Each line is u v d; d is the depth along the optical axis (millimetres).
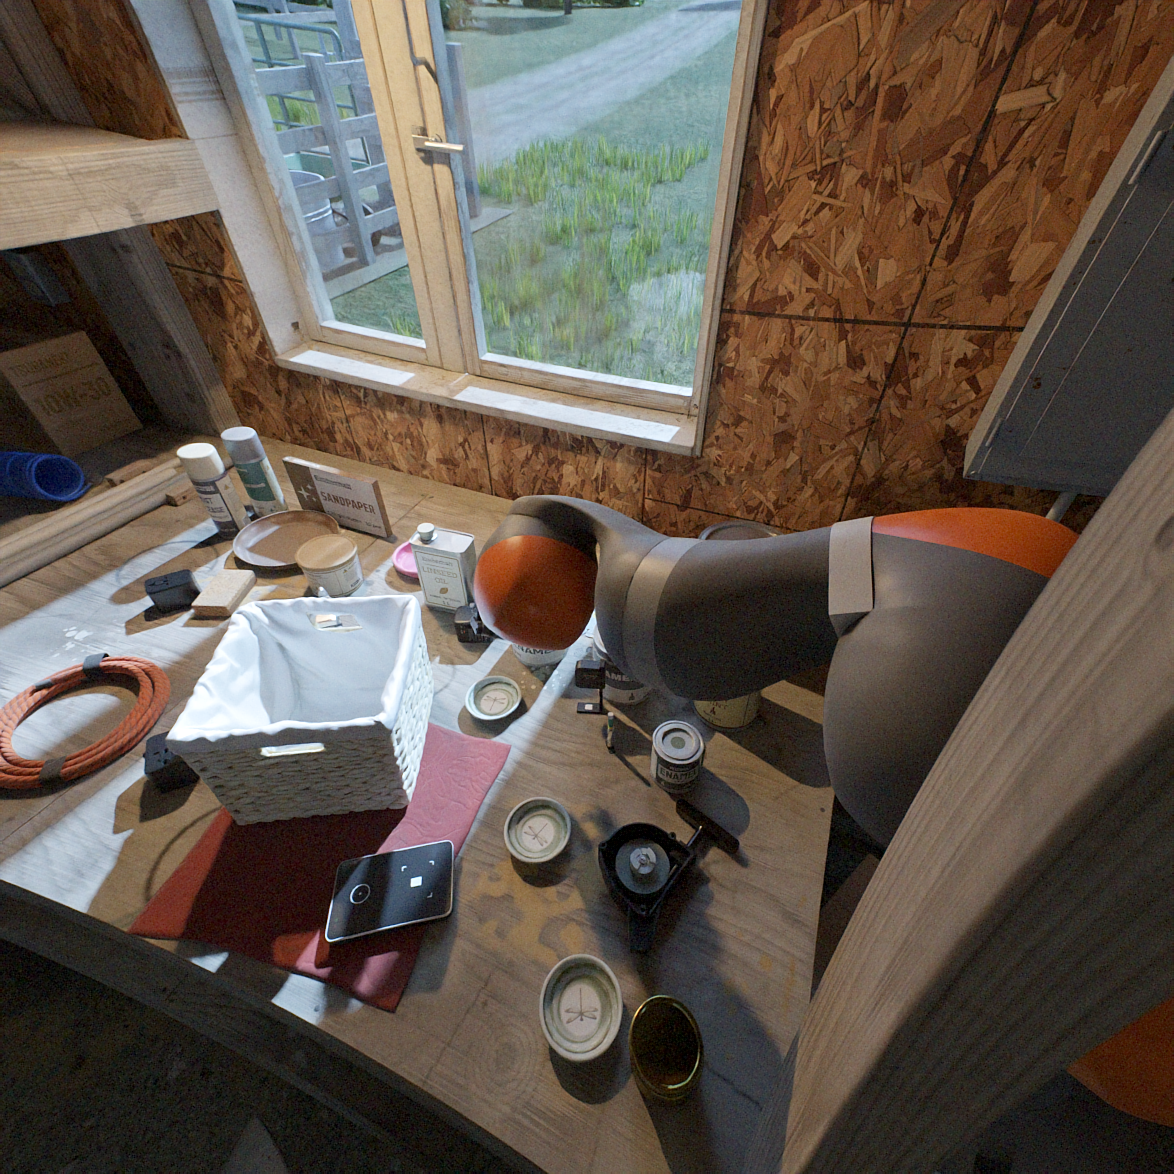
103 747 1065
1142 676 153
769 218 1041
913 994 251
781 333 1128
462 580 1232
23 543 1450
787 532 1357
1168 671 145
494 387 1527
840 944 404
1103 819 163
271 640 1039
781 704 1123
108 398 1786
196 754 861
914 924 266
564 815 950
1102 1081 584
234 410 1837
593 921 865
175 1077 1651
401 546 1425
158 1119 1604
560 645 635
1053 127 889
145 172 1319
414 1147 1162
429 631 1267
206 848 956
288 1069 1242
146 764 1000
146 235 1570
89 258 1621
